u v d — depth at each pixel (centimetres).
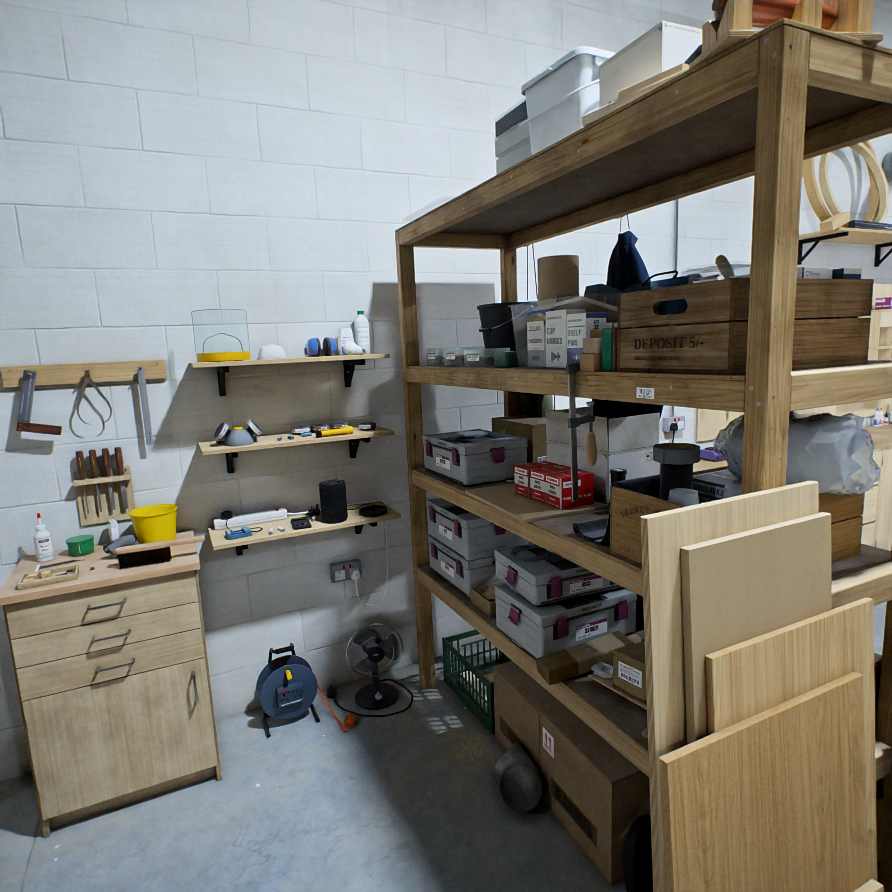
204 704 226.2
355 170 268.2
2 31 209.2
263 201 253.3
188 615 219.3
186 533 252.8
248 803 221.9
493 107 293.0
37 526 223.2
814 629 111.9
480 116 290.7
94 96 223.1
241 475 264.4
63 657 203.4
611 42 317.3
